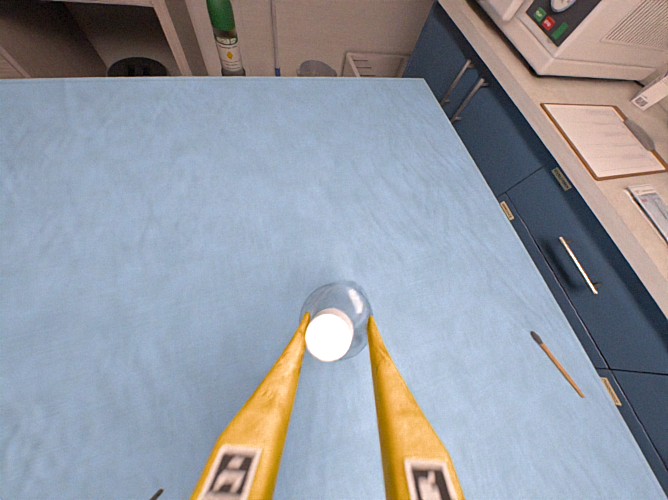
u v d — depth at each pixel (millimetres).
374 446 319
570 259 542
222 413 299
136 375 296
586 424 390
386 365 117
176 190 400
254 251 388
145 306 326
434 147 578
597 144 510
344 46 1420
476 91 678
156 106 458
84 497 246
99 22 1027
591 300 519
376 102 598
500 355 406
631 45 538
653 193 476
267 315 355
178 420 287
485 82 648
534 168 576
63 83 435
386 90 626
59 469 250
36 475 245
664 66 666
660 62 629
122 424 275
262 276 375
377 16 1319
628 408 491
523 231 633
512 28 581
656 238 432
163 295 336
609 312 492
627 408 492
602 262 488
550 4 500
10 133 379
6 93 404
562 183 527
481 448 344
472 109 702
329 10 1231
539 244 600
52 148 384
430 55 810
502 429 360
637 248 419
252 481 69
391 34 1430
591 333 530
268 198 430
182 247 367
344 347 135
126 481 258
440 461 77
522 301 458
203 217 392
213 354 321
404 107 614
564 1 476
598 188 454
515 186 629
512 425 365
